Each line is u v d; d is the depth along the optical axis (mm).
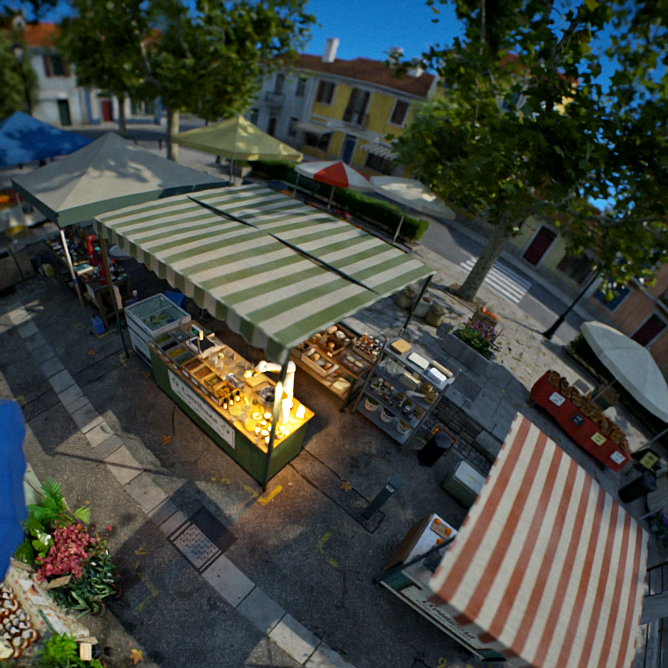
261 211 3407
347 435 4747
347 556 3745
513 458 2284
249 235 2871
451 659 3340
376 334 5568
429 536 3140
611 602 1861
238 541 3470
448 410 5307
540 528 2039
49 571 2122
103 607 2526
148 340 3763
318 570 3555
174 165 3919
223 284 2308
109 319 4707
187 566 3144
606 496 2378
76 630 2149
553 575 1876
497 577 1770
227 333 5259
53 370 3844
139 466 3562
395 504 4332
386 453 4771
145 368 4367
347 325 5487
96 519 3056
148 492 3433
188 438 3972
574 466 2442
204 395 3369
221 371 3624
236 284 2354
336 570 3613
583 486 2358
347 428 4820
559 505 2195
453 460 5098
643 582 2012
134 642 2554
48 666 1663
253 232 2923
